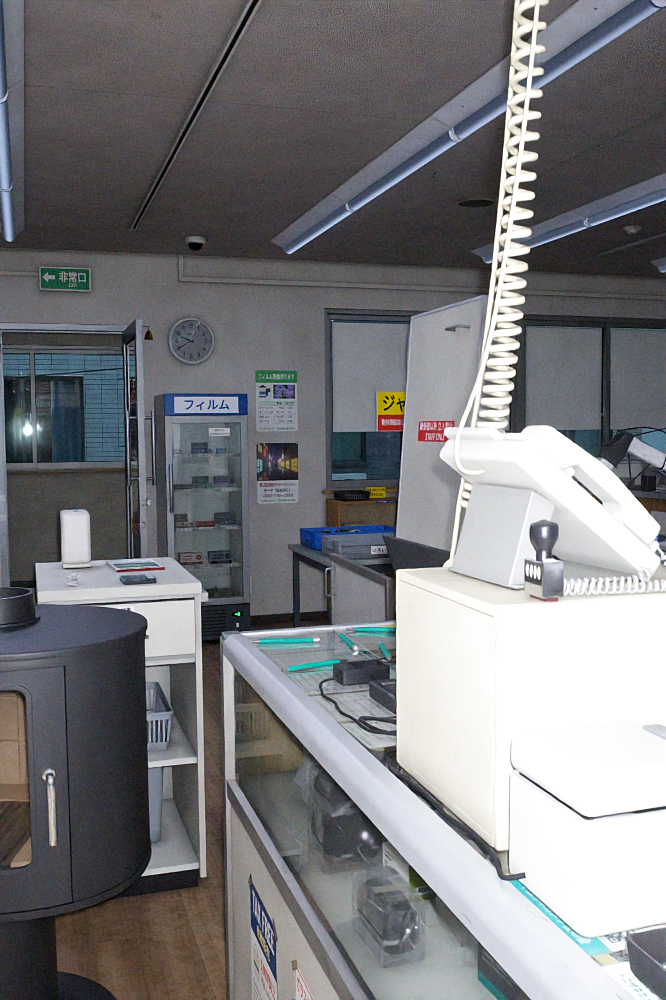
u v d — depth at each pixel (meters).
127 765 1.992
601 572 1.171
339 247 6.263
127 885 1.994
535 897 0.918
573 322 7.490
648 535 1.130
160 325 6.470
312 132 3.819
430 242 6.116
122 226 5.548
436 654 1.134
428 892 1.553
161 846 2.983
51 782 1.824
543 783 0.873
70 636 1.965
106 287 6.349
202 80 3.233
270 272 6.670
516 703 0.992
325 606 6.950
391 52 3.004
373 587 3.777
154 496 6.534
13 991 2.021
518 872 0.921
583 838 0.813
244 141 3.930
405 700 1.233
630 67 3.137
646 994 0.756
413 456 3.462
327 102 3.466
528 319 7.350
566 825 0.835
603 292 7.461
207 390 6.594
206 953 2.510
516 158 1.185
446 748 1.114
